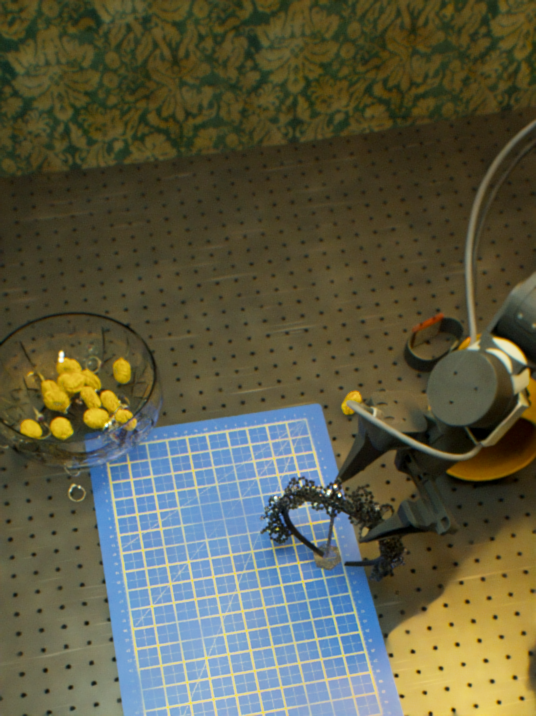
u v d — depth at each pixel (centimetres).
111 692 98.2
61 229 126.2
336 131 132.7
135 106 124.3
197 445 111.4
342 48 122.7
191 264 123.8
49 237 125.6
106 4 113.2
